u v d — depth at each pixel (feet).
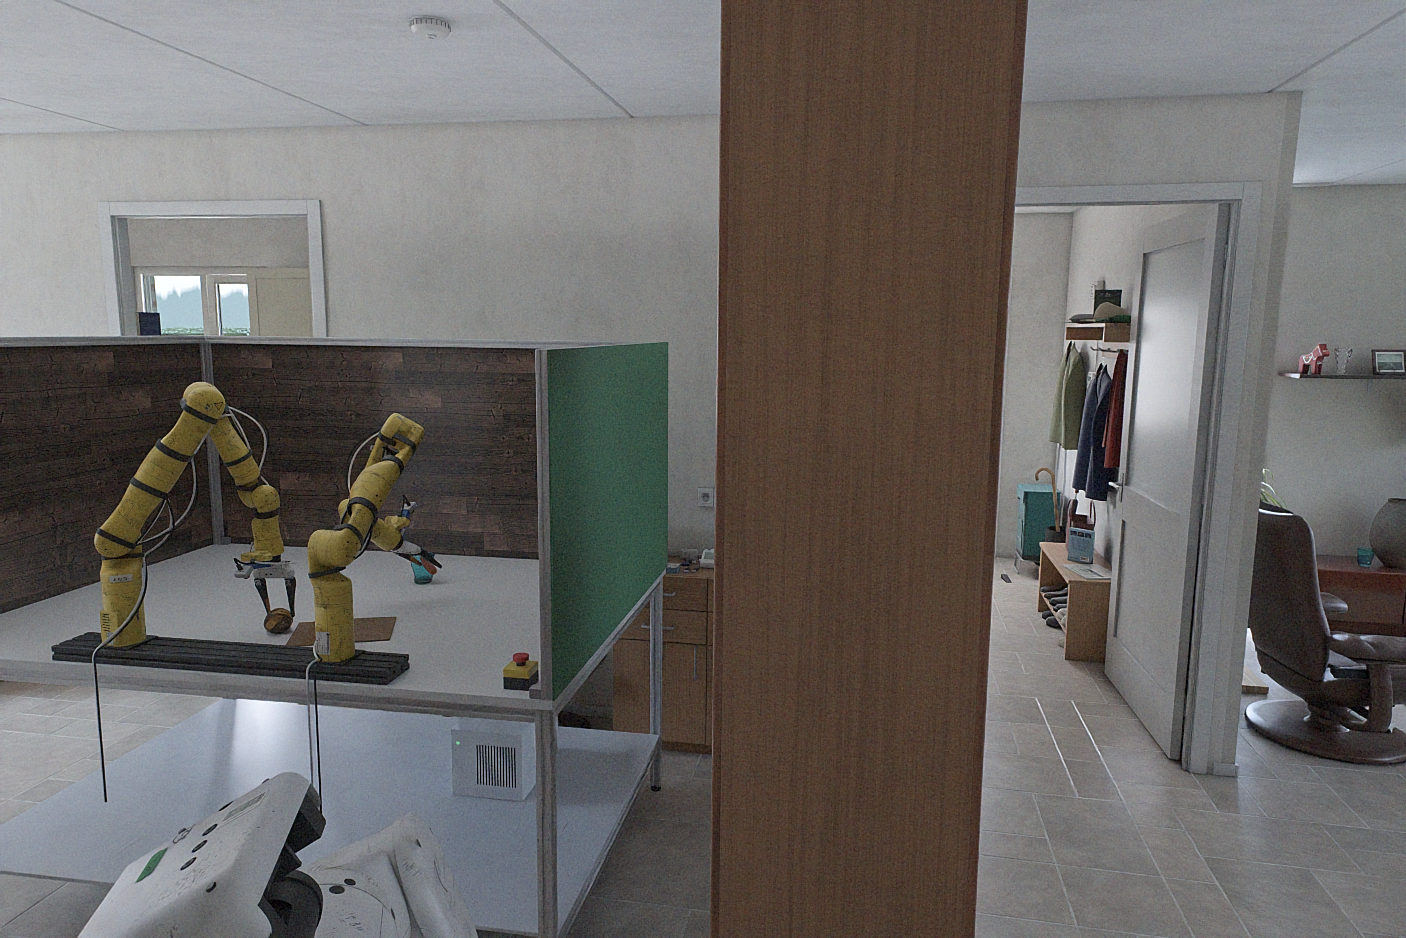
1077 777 12.324
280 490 12.327
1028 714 14.306
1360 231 18.397
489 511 11.847
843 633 3.787
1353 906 9.691
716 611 3.876
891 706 3.792
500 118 12.855
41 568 9.944
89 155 14.342
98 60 10.349
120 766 10.812
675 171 12.699
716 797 3.995
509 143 13.081
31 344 9.624
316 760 10.961
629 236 12.946
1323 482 19.152
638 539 9.967
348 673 7.742
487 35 9.201
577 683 8.179
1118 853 10.564
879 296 3.571
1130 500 14.857
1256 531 11.961
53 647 8.189
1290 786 12.187
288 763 10.886
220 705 12.521
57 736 13.332
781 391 3.694
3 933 9.087
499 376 11.564
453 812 9.811
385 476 8.229
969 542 3.639
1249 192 11.396
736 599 3.852
